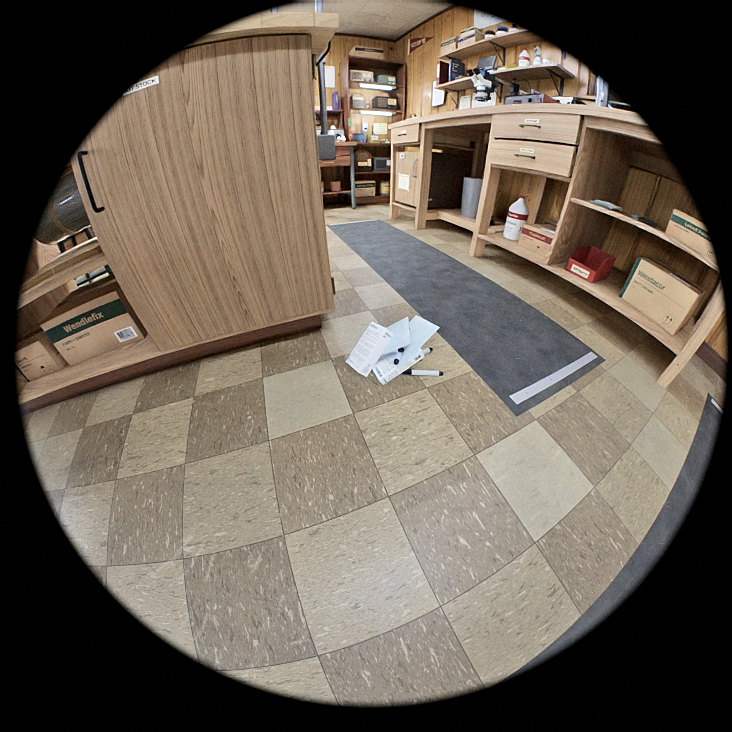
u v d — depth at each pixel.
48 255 0.670
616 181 0.851
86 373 0.567
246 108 0.373
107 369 0.594
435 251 1.568
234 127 0.390
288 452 0.544
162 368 0.745
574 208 0.871
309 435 0.580
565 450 0.519
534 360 0.763
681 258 0.753
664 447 0.467
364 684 0.213
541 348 0.811
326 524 0.428
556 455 0.512
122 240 0.420
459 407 0.637
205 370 0.748
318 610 0.310
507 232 1.345
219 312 0.644
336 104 2.282
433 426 0.596
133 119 0.280
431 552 0.385
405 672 0.228
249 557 0.370
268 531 0.411
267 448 0.550
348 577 0.355
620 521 0.362
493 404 0.640
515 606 0.292
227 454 0.532
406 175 1.941
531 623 0.262
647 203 0.832
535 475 0.482
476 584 0.334
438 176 1.841
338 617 0.303
